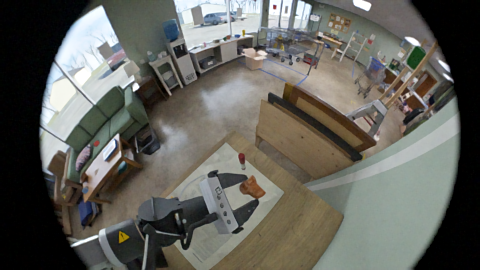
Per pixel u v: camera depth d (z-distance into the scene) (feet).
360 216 0.742
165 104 6.167
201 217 0.520
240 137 1.544
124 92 4.225
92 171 2.242
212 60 7.531
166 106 6.062
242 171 1.302
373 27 7.437
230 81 7.209
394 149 0.760
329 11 10.472
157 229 0.334
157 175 3.902
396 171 0.607
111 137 3.304
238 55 9.057
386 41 7.252
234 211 0.697
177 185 1.179
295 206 1.089
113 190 3.175
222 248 0.845
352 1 4.473
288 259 0.773
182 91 6.791
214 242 0.875
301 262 0.738
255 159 1.385
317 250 0.793
